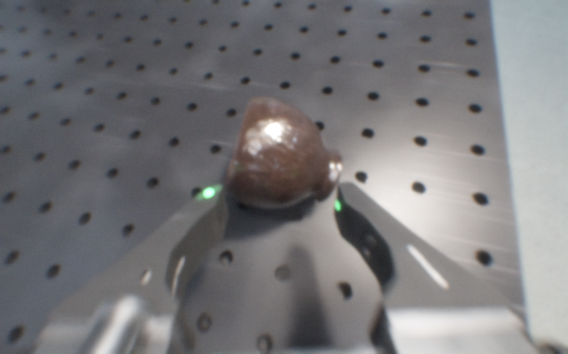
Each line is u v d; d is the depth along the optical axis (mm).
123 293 83
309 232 203
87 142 269
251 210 217
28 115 296
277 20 326
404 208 204
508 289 173
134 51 328
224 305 186
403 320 74
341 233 136
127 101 289
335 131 243
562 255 821
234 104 271
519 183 937
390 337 74
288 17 327
